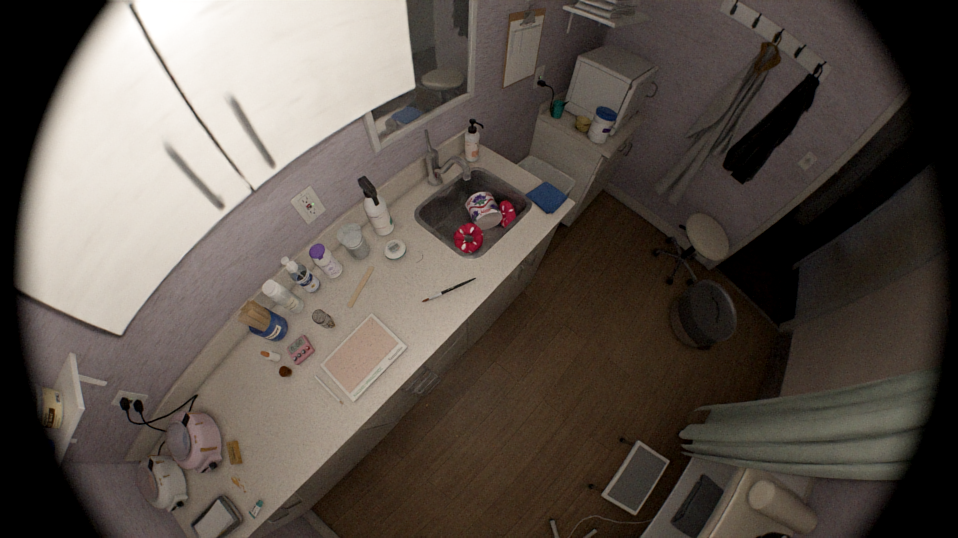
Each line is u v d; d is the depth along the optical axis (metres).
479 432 1.459
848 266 1.275
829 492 0.582
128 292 0.211
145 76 0.119
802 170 0.991
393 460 1.360
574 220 1.951
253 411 0.661
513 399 1.546
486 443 1.434
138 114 0.135
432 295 0.856
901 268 0.680
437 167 0.952
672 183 1.634
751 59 0.840
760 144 1.007
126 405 0.390
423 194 1.016
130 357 0.403
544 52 1.036
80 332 0.254
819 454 0.433
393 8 0.284
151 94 0.136
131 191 0.169
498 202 1.147
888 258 0.853
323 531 1.078
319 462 0.627
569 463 1.395
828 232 2.434
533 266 1.410
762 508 0.605
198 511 0.476
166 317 0.478
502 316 1.752
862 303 0.942
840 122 0.659
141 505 0.363
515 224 0.977
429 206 1.018
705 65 1.047
